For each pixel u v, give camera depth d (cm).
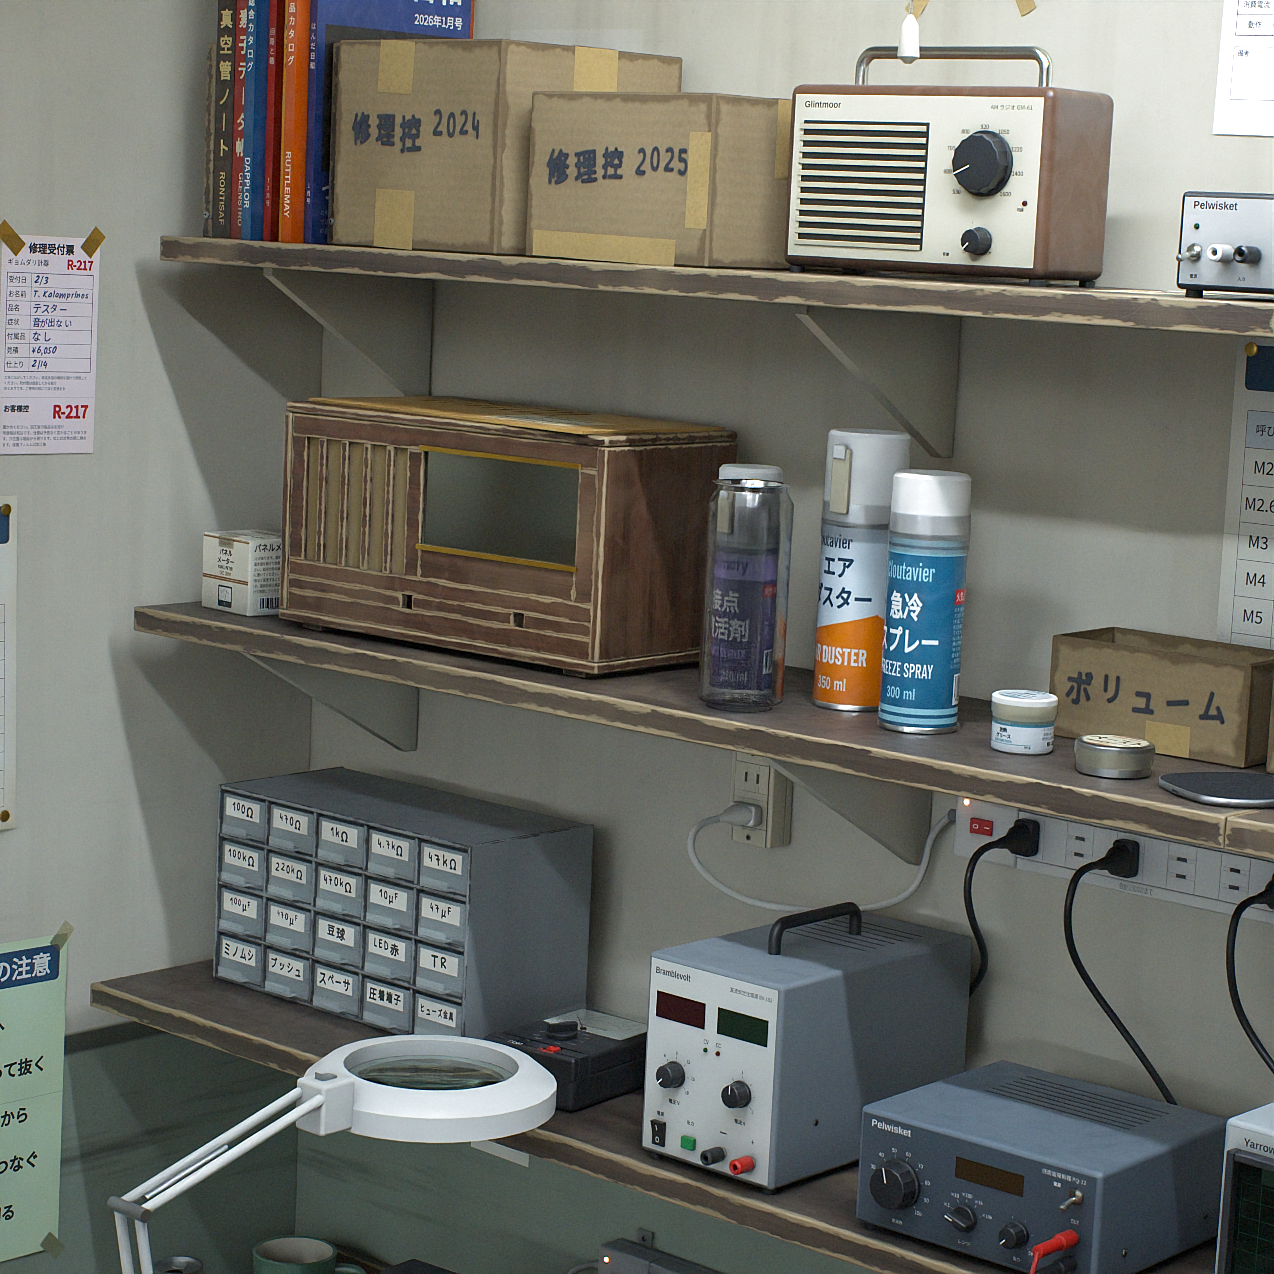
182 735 274.2
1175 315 191.2
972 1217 201.5
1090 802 196.1
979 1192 201.5
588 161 226.7
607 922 262.0
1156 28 217.9
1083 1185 195.9
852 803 228.7
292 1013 257.1
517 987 250.7
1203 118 215.9
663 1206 260.1
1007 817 228.3
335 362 280.1
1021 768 203.0
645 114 222.5
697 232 220.0
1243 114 213.5
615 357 256.2
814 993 214.8
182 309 267.6
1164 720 210.6
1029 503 228.6
